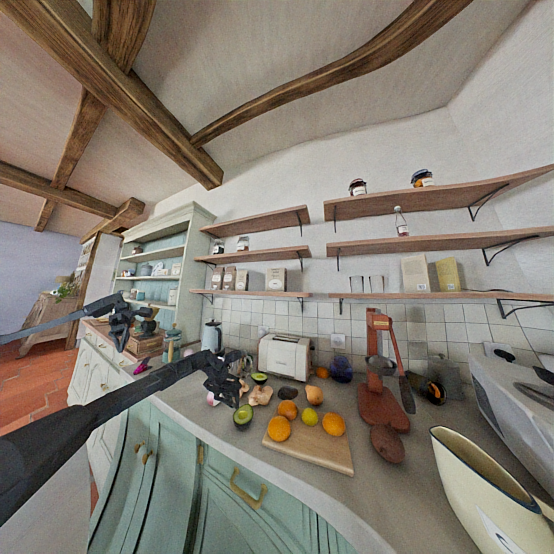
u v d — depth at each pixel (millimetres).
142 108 727
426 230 724
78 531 286
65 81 750
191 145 1111
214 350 848
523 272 529
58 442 121
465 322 564
